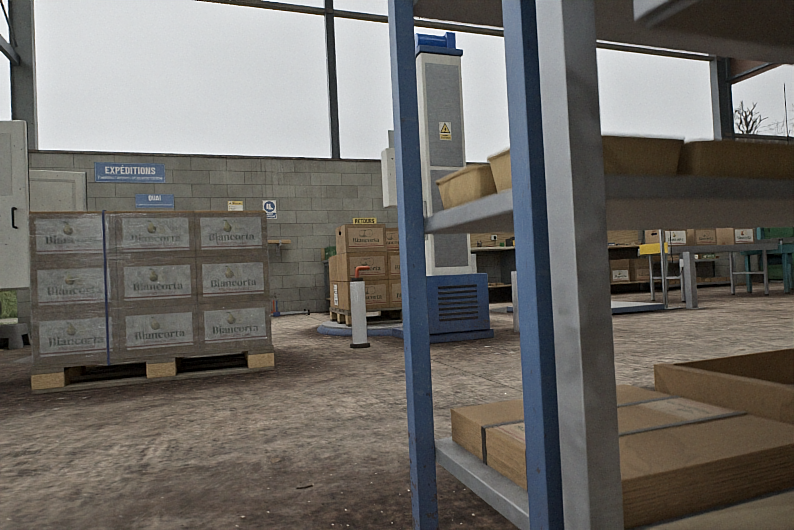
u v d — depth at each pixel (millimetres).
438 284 3834
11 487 1370
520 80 603
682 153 766
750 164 784
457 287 3876
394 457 1460
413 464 996
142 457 1563
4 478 1440
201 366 3201
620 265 9368
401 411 1951
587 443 475
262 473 1386
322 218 8216
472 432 940
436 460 991
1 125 3827
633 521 648
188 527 1096
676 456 717
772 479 729
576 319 479
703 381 1062
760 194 712
